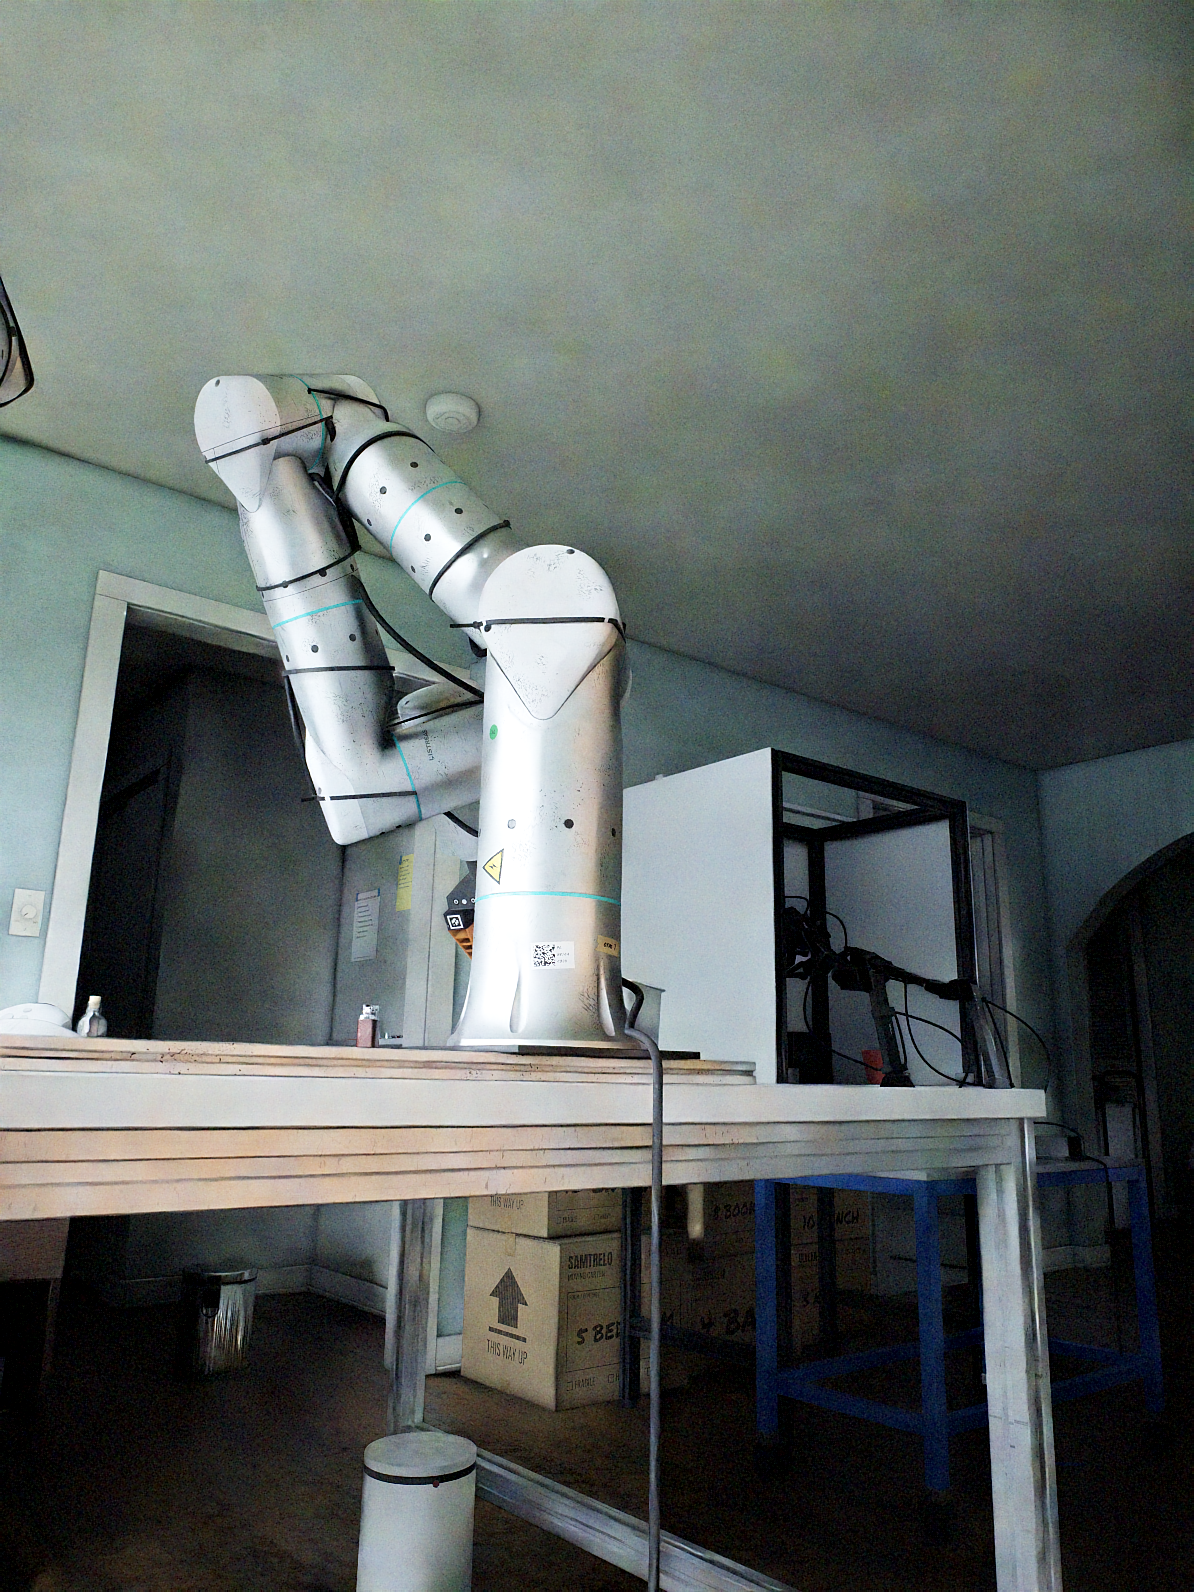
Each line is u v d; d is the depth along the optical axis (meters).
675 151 2.025
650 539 3.492
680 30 1.787
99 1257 4.317
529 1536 2.085
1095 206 2.130
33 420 2.899
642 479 3.144
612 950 0.929
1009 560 3.584
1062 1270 5.242
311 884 4.779
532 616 0.957
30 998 2.769
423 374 2.689
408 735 1.201
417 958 3.535
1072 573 3.665
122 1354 3.364
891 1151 1.085
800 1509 2.241
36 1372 2.295
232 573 3.311
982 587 3.782
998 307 2.417
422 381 2.716
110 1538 2.025
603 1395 2.976
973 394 2.726
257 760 4.728
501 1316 3.120
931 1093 1.120
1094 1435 2.740
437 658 3.712
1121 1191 5.651
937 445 2.948
